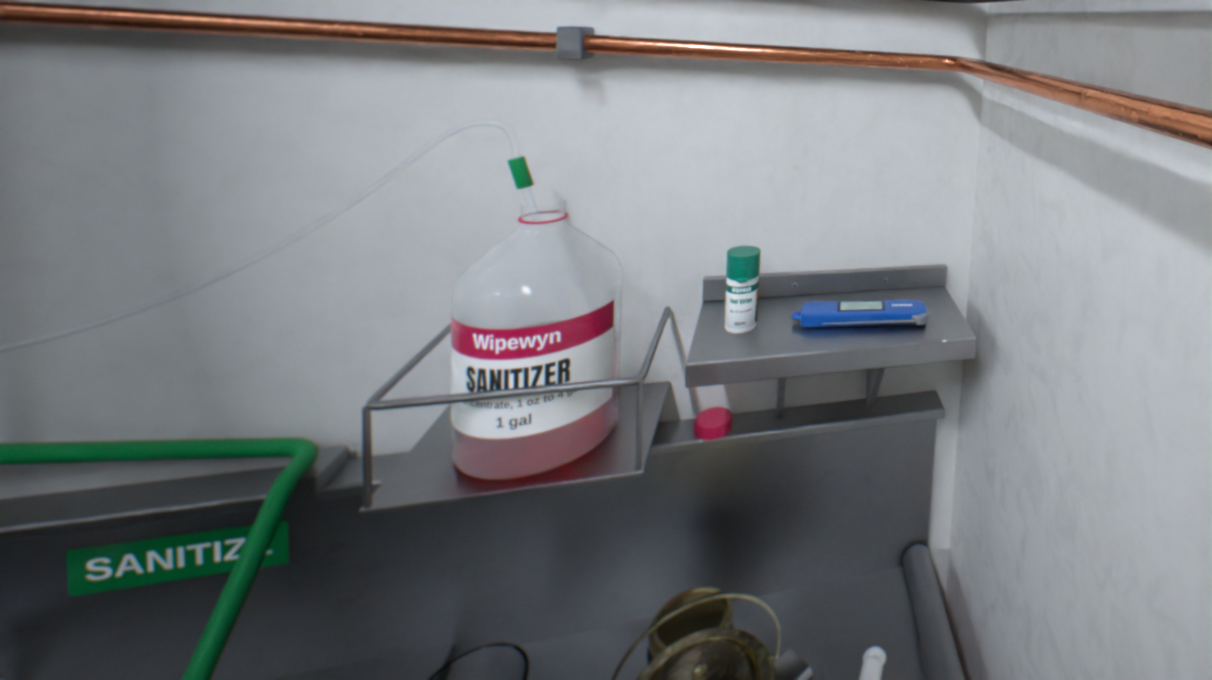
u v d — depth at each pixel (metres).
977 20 0.876
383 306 0.696
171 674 0.659
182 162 0.631
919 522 0.912
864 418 0.834
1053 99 0.547
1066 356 0.607
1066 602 0.586
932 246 0.890
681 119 0.771
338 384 0.690
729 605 0.709
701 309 0.770
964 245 0.905
